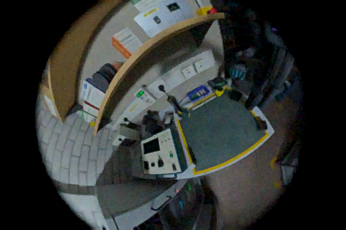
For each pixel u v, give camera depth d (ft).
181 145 1.191
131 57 0.354
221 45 0.696
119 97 1.241
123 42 0.344
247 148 0.571
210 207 0.959
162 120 1.772
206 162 0.852
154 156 1.047
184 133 1.294
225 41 4.020
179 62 0.949
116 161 1.410
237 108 0.887
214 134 0.981
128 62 0.377
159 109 1.946
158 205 0.485
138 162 1.592
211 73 1.283
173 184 1.041
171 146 0.974
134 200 0.444
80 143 0.690
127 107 1.352
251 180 0.959
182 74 1.068
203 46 0.761
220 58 0.952
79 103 0.775
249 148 0.549
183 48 0.791
